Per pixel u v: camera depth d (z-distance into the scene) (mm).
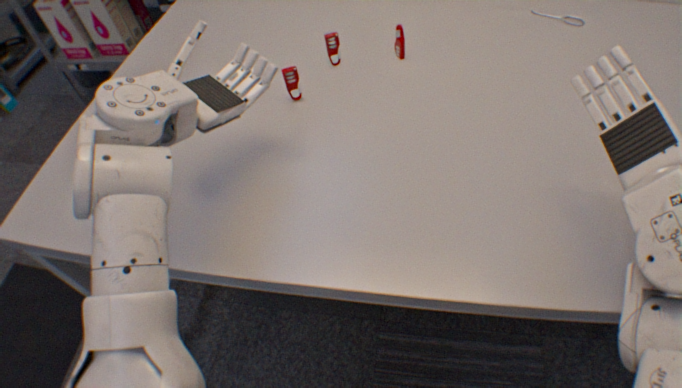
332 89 844
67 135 808
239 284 603
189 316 1299
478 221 618
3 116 2075
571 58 866
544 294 537
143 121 428
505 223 613
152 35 1042
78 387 339
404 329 1237
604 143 461
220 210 661
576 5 1011
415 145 727
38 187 718
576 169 670
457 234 606
